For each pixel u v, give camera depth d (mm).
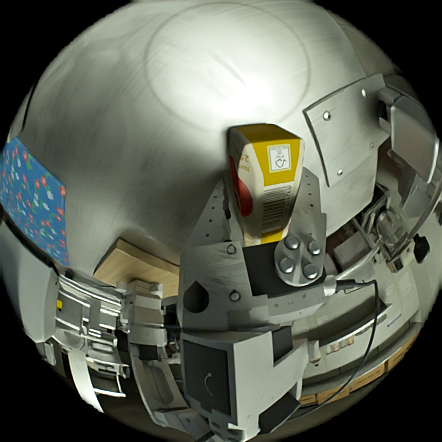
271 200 80
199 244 75
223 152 103
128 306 194
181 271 65
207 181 120
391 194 791
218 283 55
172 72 55
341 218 201
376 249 782
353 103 64
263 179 69
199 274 59
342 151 103
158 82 58
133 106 65
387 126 53
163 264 195
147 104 67
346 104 67
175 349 1384
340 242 1537
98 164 86
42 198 78
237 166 74
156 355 125
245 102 77
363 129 81
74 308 295
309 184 84
